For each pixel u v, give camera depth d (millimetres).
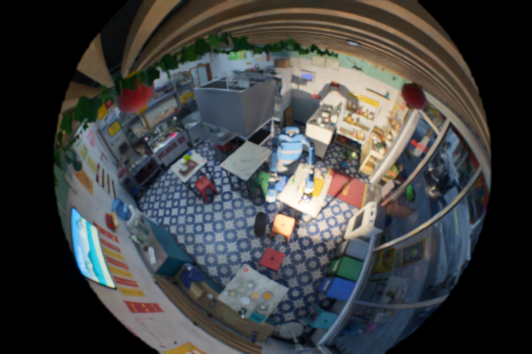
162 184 2844
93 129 1125
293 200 1911
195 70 5322
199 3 114
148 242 1174
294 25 384
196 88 2589
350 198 2704
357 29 213
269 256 1622
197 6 121
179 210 2434
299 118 4519
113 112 1981
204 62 4332
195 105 4687
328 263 1839
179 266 1375
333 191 2842
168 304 580
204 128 3876
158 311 356
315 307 1129
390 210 1800
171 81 3384
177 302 702
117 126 2332
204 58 4206
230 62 4209
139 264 791
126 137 2686
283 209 2585
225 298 982
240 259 1917
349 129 3724
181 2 234
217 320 854
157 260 1043
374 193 2759
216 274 1684
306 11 181
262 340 671
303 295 1478
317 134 3079
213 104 2668
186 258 1594
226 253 1968
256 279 1189
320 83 3323
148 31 95
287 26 403
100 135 1654
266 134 3813
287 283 1646
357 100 3041
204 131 3927
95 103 88
